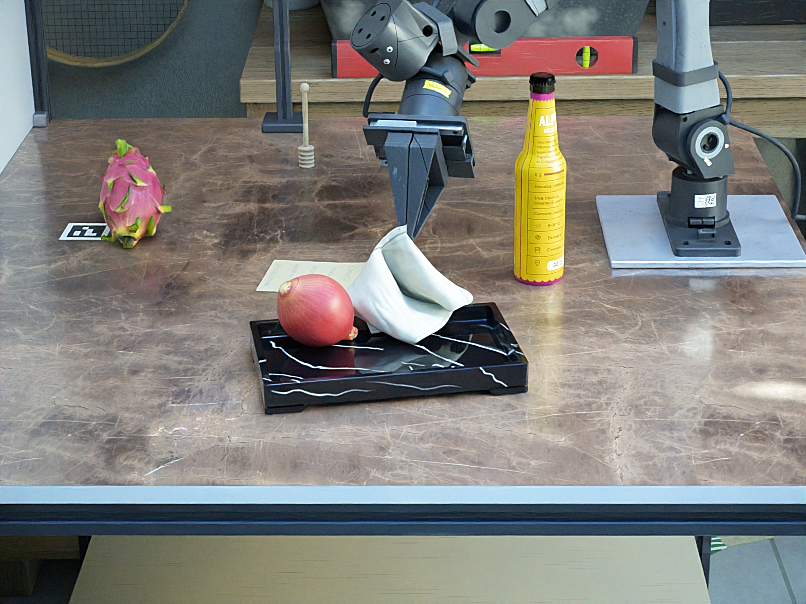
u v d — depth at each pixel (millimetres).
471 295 1815
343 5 2659
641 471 1553
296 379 1656
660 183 2239
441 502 1540
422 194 1780
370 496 1539
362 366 1717
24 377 1742
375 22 1811
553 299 1904
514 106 2689
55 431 1635
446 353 1742
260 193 2222
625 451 1587
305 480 1545
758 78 2631
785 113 2692
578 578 2525
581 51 2728
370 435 1621
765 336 1810
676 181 2039
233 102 3236
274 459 1581
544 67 2637
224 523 1565
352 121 2491
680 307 1880
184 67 3211
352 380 1659
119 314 1880
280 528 1565
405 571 2547
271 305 1898
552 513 1563
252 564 2569
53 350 1799
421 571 2546
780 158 3276
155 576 2542
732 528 1556
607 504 1549
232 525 1565
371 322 1769
